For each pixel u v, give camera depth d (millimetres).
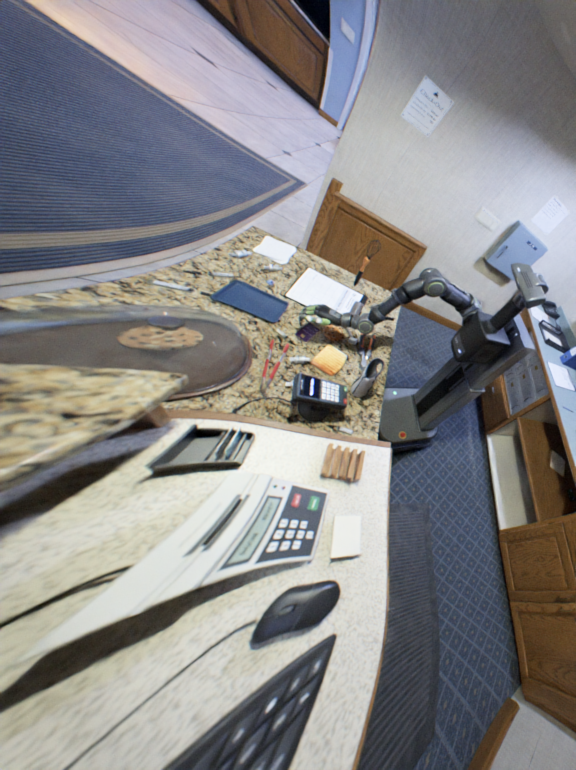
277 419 591
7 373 264
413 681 861
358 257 1745
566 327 2599
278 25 2486
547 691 953
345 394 710
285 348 688
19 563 290
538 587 1222
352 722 349
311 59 2640
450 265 2097
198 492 352
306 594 354
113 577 301
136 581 271
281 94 2546
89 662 285
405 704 825
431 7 890
